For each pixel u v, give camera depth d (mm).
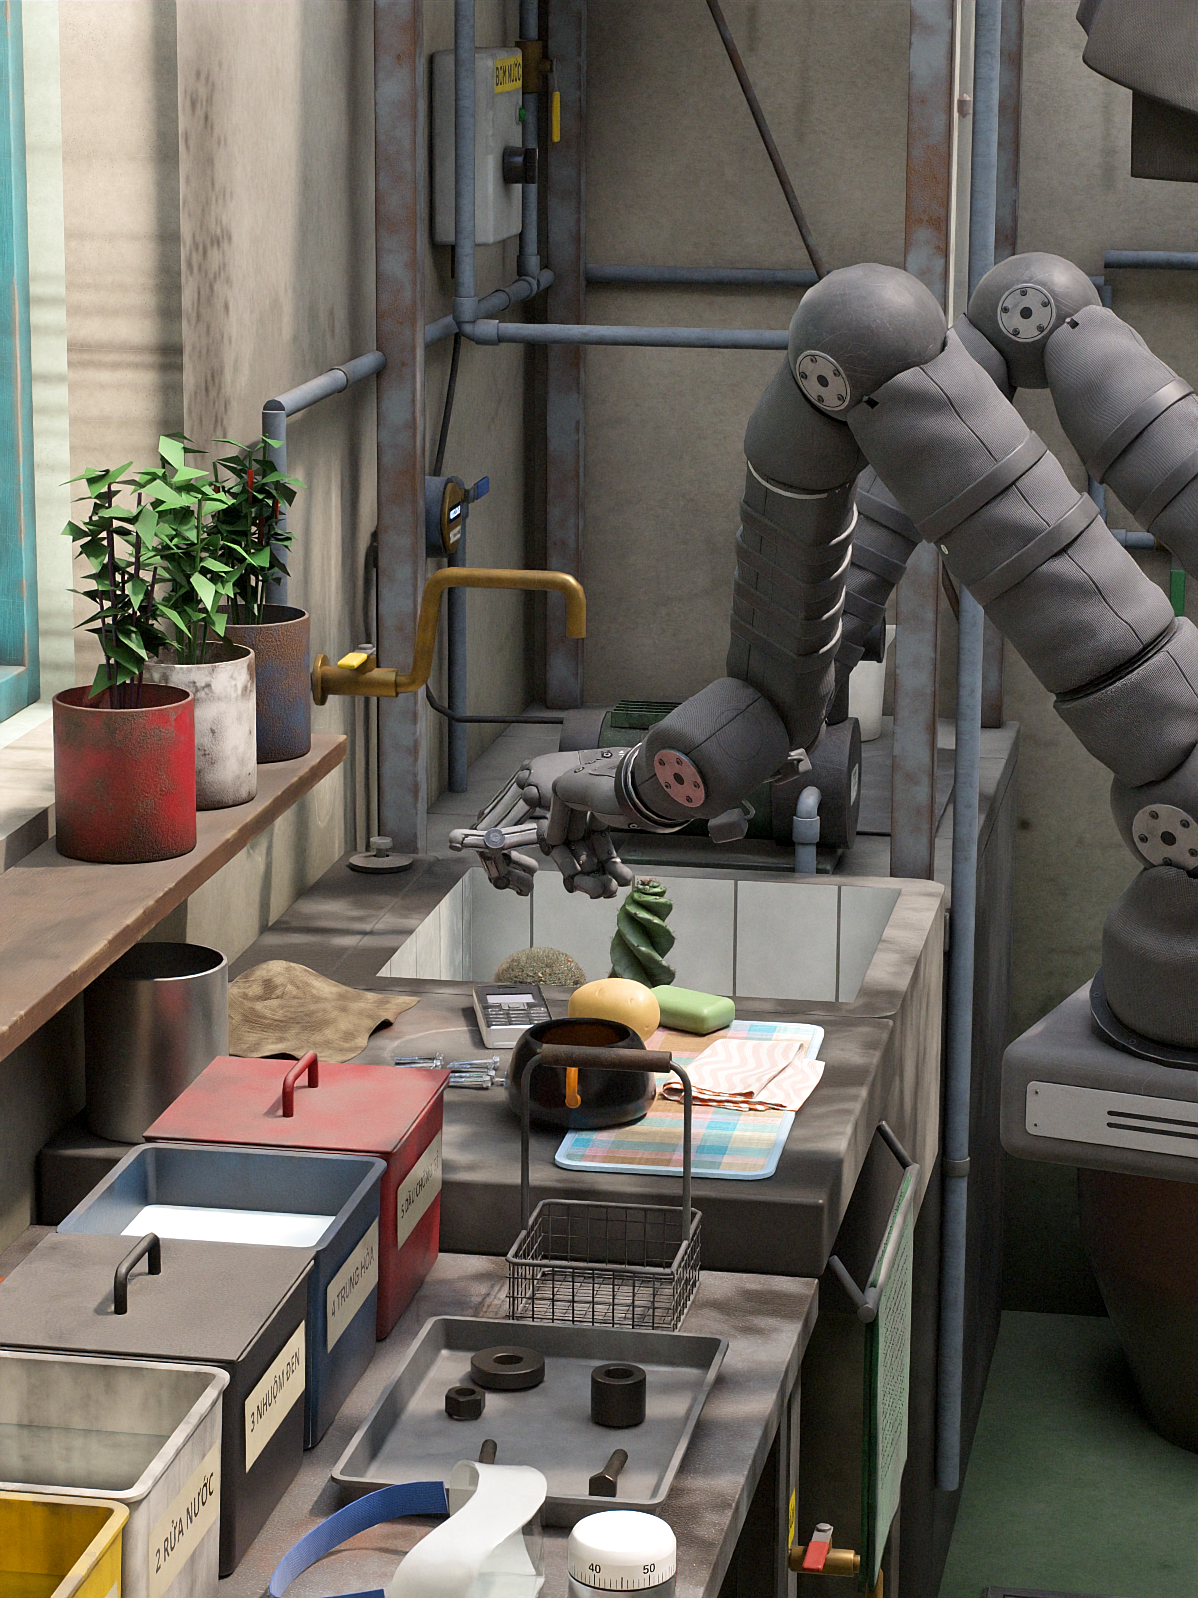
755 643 2636
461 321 4007
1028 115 4531
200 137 3244
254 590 3187
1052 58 4511
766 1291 2780
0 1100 2848
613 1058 2692
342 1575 2308
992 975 4392
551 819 2836
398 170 3720
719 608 4728
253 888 3523
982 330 2831
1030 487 2385
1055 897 4732
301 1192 2637
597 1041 3037
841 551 2551
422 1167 2742
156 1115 2931
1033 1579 4085
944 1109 3835
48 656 3303
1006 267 2833
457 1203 2873
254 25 3392
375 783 3977
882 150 4570
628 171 4629
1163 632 2402
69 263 3223
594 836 2872
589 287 4669
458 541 3996
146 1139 2669
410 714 3838
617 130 4621
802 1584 3855
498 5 4395
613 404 4695
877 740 4543
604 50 4603
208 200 3276
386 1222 2656
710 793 2638
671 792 2663
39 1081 2937
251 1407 2306
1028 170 4545
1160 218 4529
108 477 2829
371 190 3842
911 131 3624
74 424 3253
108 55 3178
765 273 4600
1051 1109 2507
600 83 4612
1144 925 2457
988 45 3588
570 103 4539
